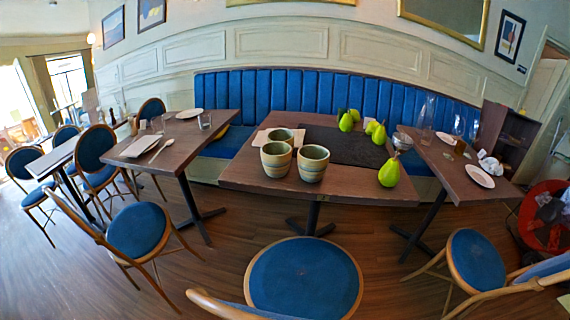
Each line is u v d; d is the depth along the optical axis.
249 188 0.539
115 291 0.624
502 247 0.717
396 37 1.136
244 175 0.567
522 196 0.355
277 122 0.951
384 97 1.336
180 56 1.515
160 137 0.772
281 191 0.521
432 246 0.985
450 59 1.058
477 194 0.427
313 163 0.481
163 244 0.615
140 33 1.373
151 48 1.470
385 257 1.003
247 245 1.144
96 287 0.585
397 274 0.870
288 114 1.065
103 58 1.549
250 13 1.252
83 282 0.567
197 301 0.169
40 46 1.292
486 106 1.064
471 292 0.324
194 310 0.697
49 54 1.496
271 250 0.623
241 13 1.257
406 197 0.467
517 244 0.643
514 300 0.378
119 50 1.487
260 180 0.547
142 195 1.466
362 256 1.039
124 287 0.675
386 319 0.626
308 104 1.473
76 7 1.132
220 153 1.323
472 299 0.300
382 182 0.503
